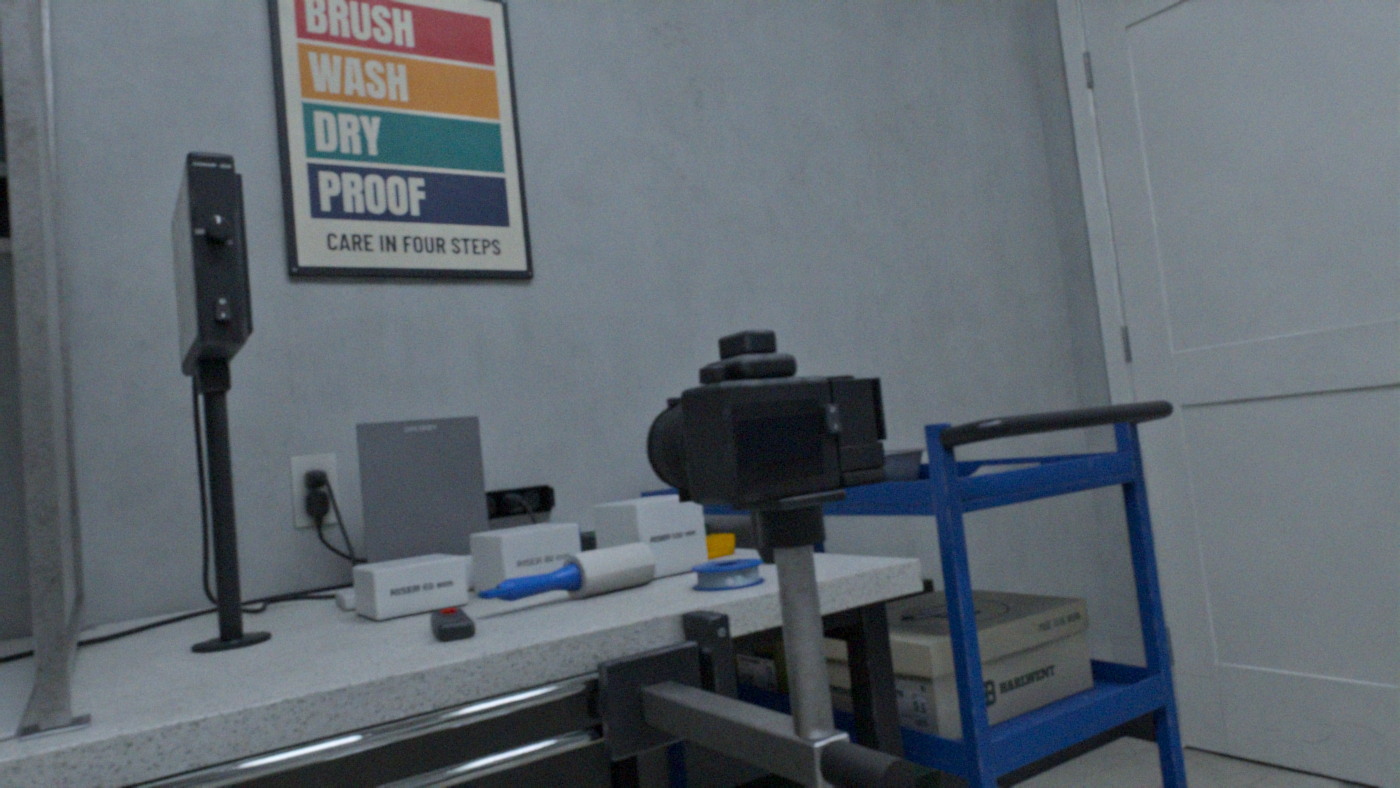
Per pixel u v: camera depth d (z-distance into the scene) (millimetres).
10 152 717
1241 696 2297
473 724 1601
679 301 1933
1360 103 2025
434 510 1469
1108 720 1242
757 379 628
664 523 1188
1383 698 2041
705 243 1987
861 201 2255
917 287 2327
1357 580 2078
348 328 1564
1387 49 1978
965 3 2561
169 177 1443
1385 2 1977
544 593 1159
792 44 2191
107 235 1389
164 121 1449
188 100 1471
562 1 1863
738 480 603
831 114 2234
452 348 1658
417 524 1450
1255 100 2205
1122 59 2471
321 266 1537
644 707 823
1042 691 1329
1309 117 2110
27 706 785
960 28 2536
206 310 922
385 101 1627
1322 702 2144
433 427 1484
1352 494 2078
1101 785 2251
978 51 2567
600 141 1874
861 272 2227
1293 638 2197
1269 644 2243
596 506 1232
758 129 2104
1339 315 2081
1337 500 2103
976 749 1105
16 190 716
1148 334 2451
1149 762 2363
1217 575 2339
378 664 817
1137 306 2472
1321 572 2139
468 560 1281
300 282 1531
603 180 1867
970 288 2435
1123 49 2468
